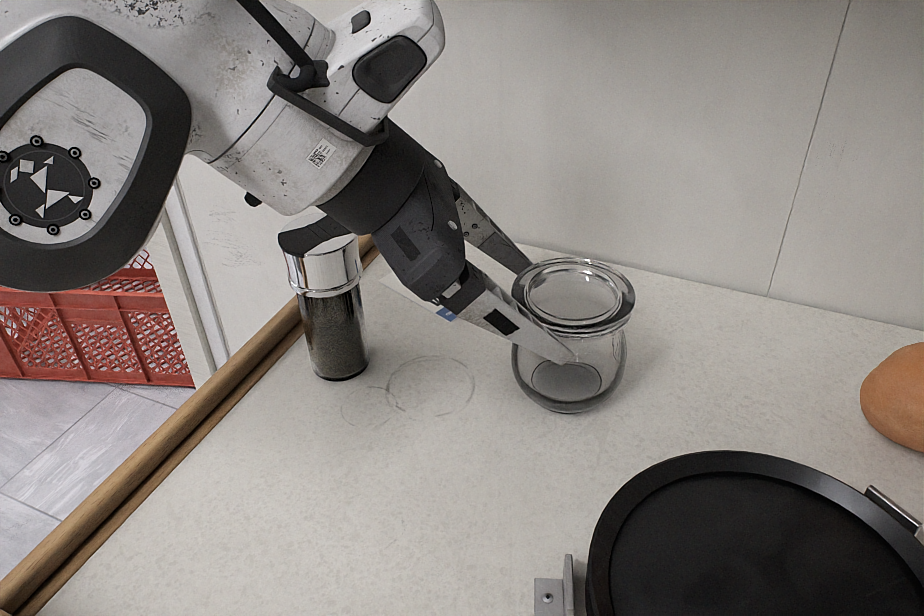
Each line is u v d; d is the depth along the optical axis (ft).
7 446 4.851
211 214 2.716
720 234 1.908
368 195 1.209
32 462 4.735
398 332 1.869
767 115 1.689
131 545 1.393
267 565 1.350
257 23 1.041
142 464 1.492
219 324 3.104
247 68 1.034
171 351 5.544
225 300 2.988
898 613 1.188
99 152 0.932
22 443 4.868
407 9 1.071
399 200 1.229
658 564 1.270
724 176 1.815
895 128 1.594
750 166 1.774
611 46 1.748
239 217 2.660
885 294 1.815
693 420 1.602
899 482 1.456
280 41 1.013
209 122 1.053
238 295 2.932
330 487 1.487
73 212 0.939
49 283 0.990
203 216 2.742
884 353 1.754
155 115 0.955
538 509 1.430
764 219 1.835
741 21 1.600
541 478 1.490
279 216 2.568
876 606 1.199
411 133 2.133
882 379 1.452
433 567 1.337
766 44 1.605
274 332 1.814
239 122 1.059
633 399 1.658
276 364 1.786
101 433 4.918
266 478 1.510
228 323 3.072
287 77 1.030
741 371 1.719
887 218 1.709
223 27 1.009
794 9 1.544
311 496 1.471
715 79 1.692
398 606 1.279
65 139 0.911
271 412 1.659
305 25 1.091
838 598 1.212
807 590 1.224
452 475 1.502
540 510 1.428
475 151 2.077
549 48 1.815
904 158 1.620
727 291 1.964
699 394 1.664
